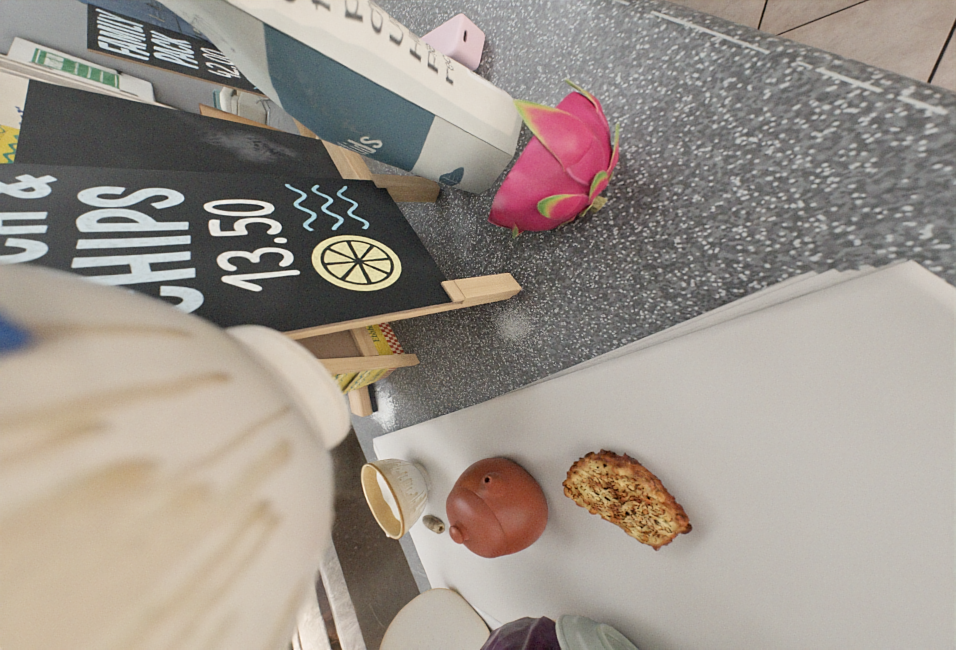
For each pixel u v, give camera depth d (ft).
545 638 0.660
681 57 0.492
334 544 3.755
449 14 0.857
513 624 0.733
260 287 0.568
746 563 0.507
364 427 1.904
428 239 1.093
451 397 1.131
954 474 0.348
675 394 0.550
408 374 1.360
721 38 0.457
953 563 0.357
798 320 0.422
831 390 0.409
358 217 0.779
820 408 0.419
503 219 0.578
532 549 0.891
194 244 0.581
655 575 0.627
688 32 0.482
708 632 0.567
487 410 0.951
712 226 0.494
